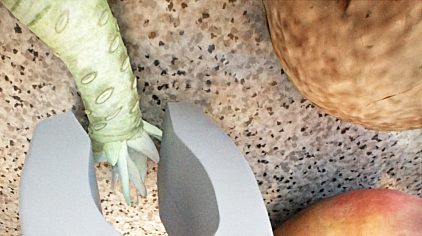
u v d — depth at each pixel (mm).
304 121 156
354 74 77
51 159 104
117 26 113
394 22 63
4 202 211
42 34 103
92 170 114
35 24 99
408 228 126
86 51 108
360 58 73
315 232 151
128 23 123
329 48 75
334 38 73
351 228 139
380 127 97
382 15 63
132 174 150
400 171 178
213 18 120
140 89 146
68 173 99
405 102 79
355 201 148
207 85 144
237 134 165
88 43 106
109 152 140
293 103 148
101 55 111
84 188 96
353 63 75
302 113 152
